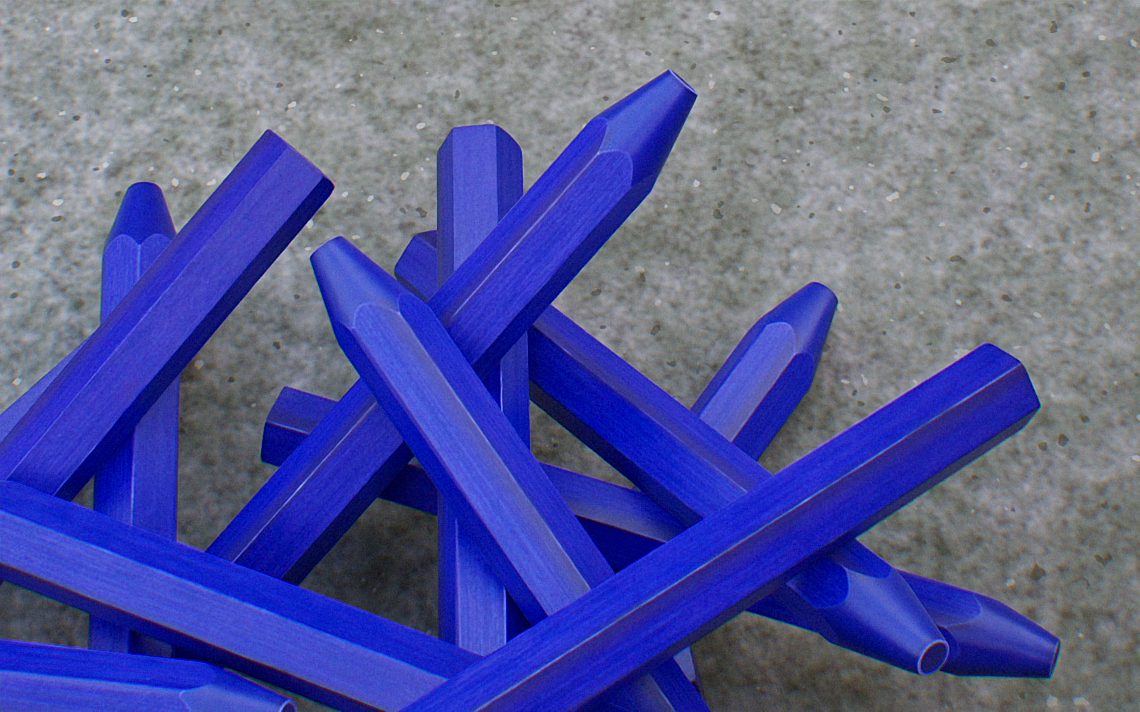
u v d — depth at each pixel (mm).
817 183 520
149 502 454
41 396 457
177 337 454
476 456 431
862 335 502
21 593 476
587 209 445
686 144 525
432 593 475
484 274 447
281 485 452
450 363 437
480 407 435
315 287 508
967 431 432
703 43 537
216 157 524
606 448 460
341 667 416
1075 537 479
